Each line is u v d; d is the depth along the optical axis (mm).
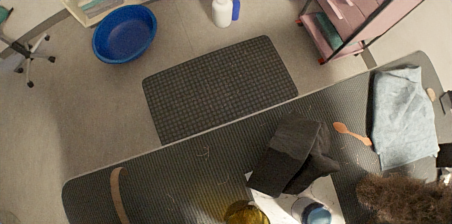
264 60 1341
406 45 931
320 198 380
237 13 1329
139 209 374
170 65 1337
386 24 886
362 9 787
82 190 377
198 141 405
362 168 394
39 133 1226
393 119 381
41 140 1215
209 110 1267
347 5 870
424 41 789
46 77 1321
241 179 390
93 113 1264
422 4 699
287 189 371
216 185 387
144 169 391
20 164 1168
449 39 620
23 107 1267
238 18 1408
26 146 1201
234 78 1312
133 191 381
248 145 404
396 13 760
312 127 366
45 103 1276
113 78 1317
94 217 366
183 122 1250
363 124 415
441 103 425
